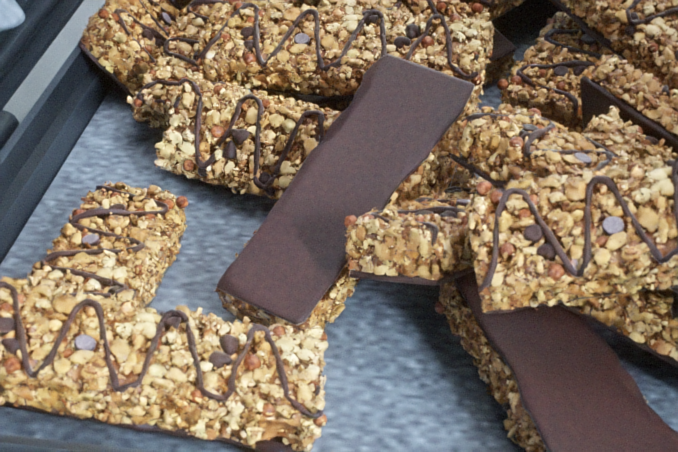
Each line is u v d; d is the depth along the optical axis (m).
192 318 0.369
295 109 0.459
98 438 0.369
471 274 0.404
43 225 0.458
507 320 0.386
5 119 0.474
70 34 0.893
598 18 0.488
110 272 0.406
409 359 0.401
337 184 0.416
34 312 0.359
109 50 0.519
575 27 0.499
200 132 0.468
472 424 0.378
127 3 0.535
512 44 0.546
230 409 0.352
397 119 0.426
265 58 0.480
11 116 0.477
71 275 0.404
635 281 0.355
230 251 0.447
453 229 0.377
